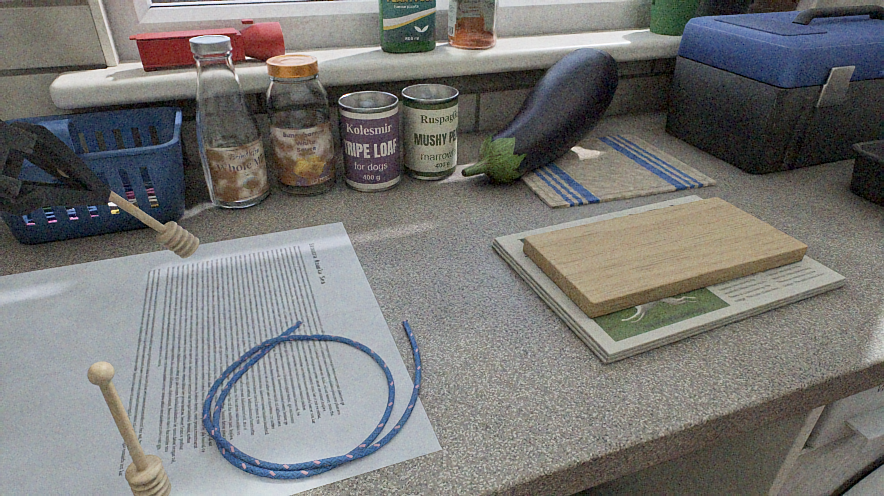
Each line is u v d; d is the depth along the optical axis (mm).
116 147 689
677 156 833
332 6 788
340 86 808
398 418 400
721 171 787
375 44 825
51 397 414
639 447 389
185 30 731
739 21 789
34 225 583
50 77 680
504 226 644
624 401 417
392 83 833
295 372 439
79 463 365
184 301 515
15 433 385
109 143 684
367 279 549
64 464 364
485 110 909
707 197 715
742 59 751
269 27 707
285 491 350
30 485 351
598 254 538
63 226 595
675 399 419
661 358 457
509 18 876
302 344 467
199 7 737
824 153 799
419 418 401
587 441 385
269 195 705
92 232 610
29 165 542
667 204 671
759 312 507
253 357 446
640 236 569
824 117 757
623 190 720
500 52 798
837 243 619
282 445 379
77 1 652
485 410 408
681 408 412
